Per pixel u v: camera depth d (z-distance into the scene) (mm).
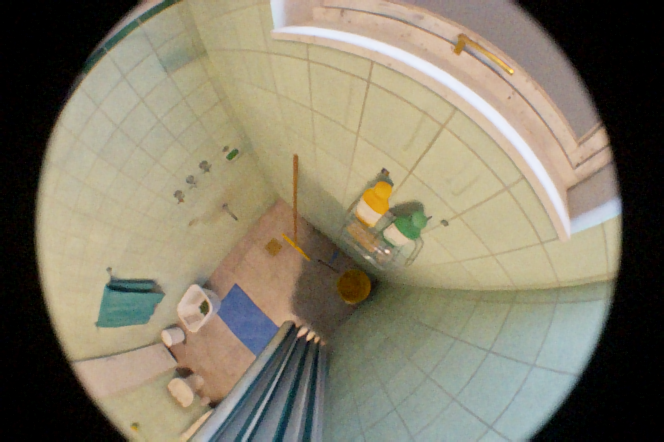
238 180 1222
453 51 146
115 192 402
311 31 187
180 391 989
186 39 251
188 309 1452
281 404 434
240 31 235
